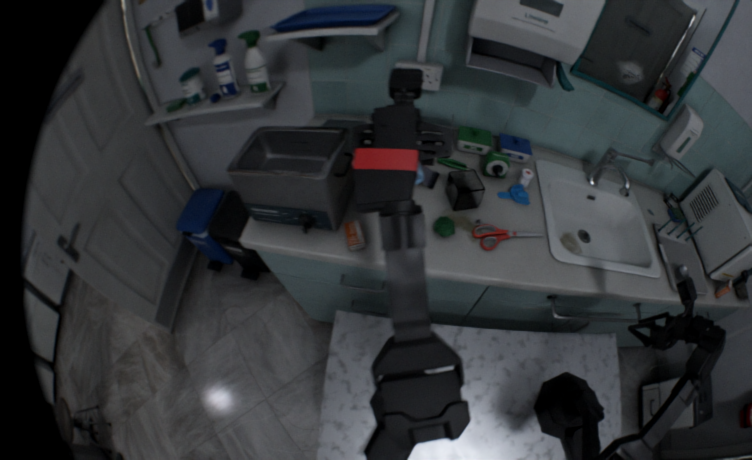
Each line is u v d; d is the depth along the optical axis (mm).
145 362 889
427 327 289
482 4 440
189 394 940
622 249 979
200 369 1041
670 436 1199
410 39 660
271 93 700
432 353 286
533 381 738
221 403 995
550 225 793
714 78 521
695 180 966
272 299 1368
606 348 826
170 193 1011
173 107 599
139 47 314
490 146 862
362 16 507
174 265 1118
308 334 1325
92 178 356
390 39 657
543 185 877
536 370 756
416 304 285
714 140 742
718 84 532
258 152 558
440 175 824
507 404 694
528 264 721
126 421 588
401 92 336
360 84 798
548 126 909
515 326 1092
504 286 711
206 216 1068
